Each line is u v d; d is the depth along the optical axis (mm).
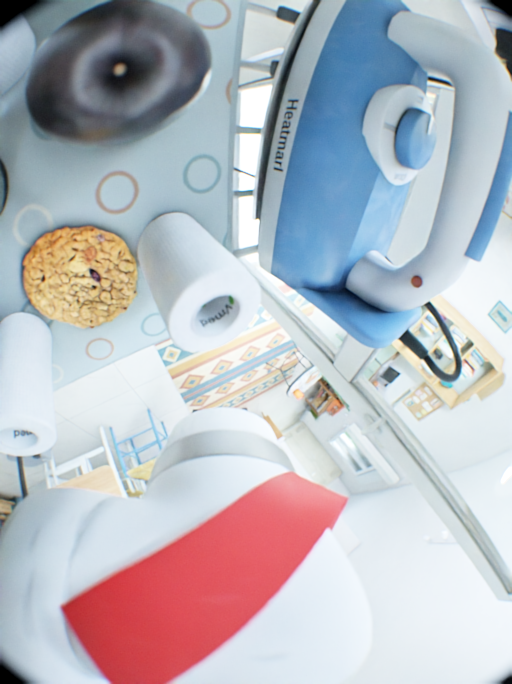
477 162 51
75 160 61
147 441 2164
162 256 91
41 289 87
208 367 1835
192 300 81
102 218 93
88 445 1588
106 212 92
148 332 171
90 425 1439
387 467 3632
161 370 1526
